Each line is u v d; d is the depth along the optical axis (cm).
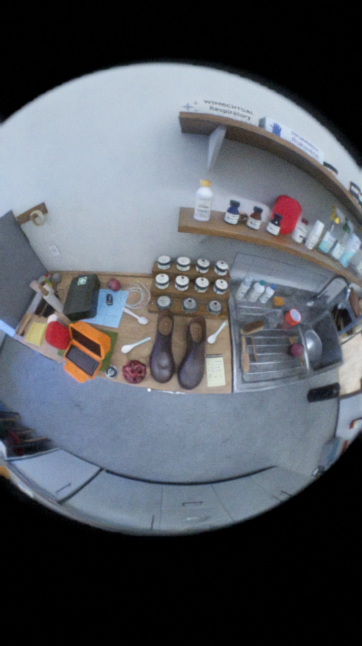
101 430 90.6
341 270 28.3
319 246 32.5
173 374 48.8
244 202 40.3
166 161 33.4
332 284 53.0
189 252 65.9
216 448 76.8
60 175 35.0
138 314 68.2
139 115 17.7
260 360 51.4
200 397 111.7
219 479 49.8
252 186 34.0
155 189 43.0
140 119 19.2
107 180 40.1
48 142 19.0
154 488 42.4
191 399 111.2
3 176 21.6
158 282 62.4
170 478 58.0
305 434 51.4
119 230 60.1
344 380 66.4
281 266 58.6
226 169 31.8
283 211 32.3
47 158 25.9
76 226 58.6
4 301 52.9
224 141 23.0
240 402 103.2
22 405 87.3
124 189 43.6
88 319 66.6
